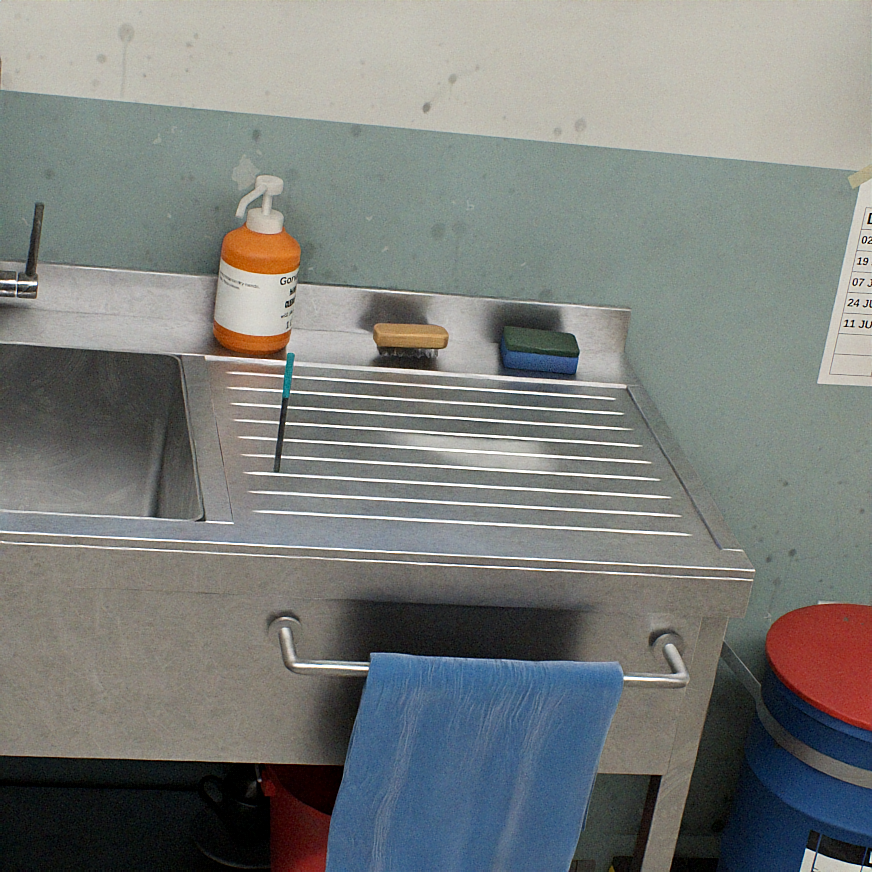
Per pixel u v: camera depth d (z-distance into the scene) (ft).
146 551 7.113
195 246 8.769
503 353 8.927
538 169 8.873
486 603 7.422
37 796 9.607
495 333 9.114
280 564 7.219
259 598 7.293
